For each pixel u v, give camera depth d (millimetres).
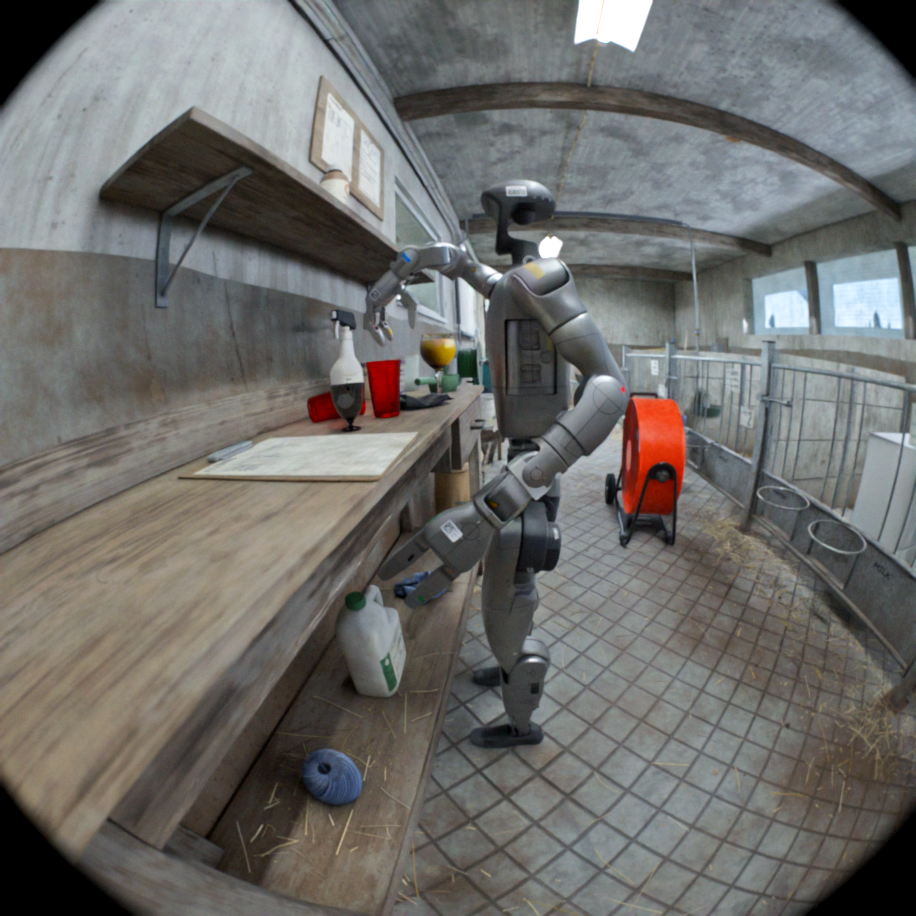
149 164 215
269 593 182
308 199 478
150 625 128
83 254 223
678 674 878
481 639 1181
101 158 180
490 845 440
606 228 3034
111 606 131
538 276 437
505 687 659
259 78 413
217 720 131
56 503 216
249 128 465
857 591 708
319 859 275
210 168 291
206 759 109
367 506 336
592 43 757
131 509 277
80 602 122
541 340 534
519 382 553
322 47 564
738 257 3424
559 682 951
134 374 363
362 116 956
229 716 142
